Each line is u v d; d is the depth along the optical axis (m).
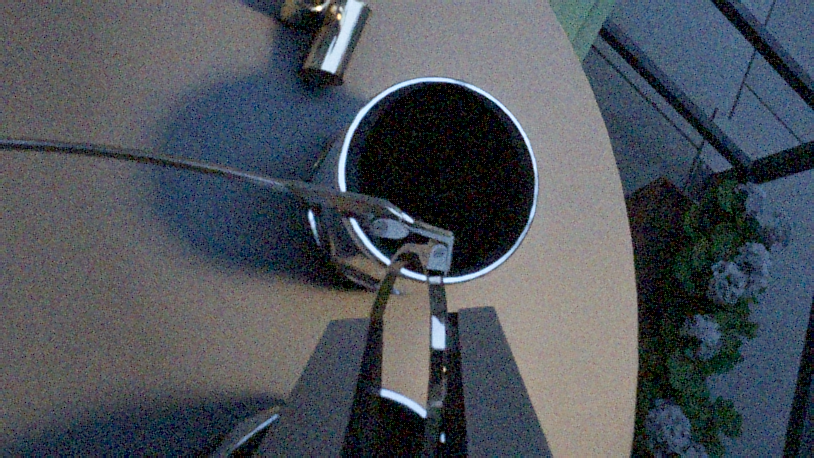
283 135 0.300
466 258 0.274
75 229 0.248
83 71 0.265
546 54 0.414
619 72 1.513
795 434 0.906
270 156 0.293
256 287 0.273
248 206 0.281
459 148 0.289
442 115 0.290
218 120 0.285
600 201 0.400
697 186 1.534
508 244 0.289
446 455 0.085
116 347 0.244
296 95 0.309
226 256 0.270
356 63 0.333
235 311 0.266
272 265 0.279
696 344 1.020
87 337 0.242
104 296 0.246
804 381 0.956
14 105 0.252
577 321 0.361
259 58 0.305
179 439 0.246
